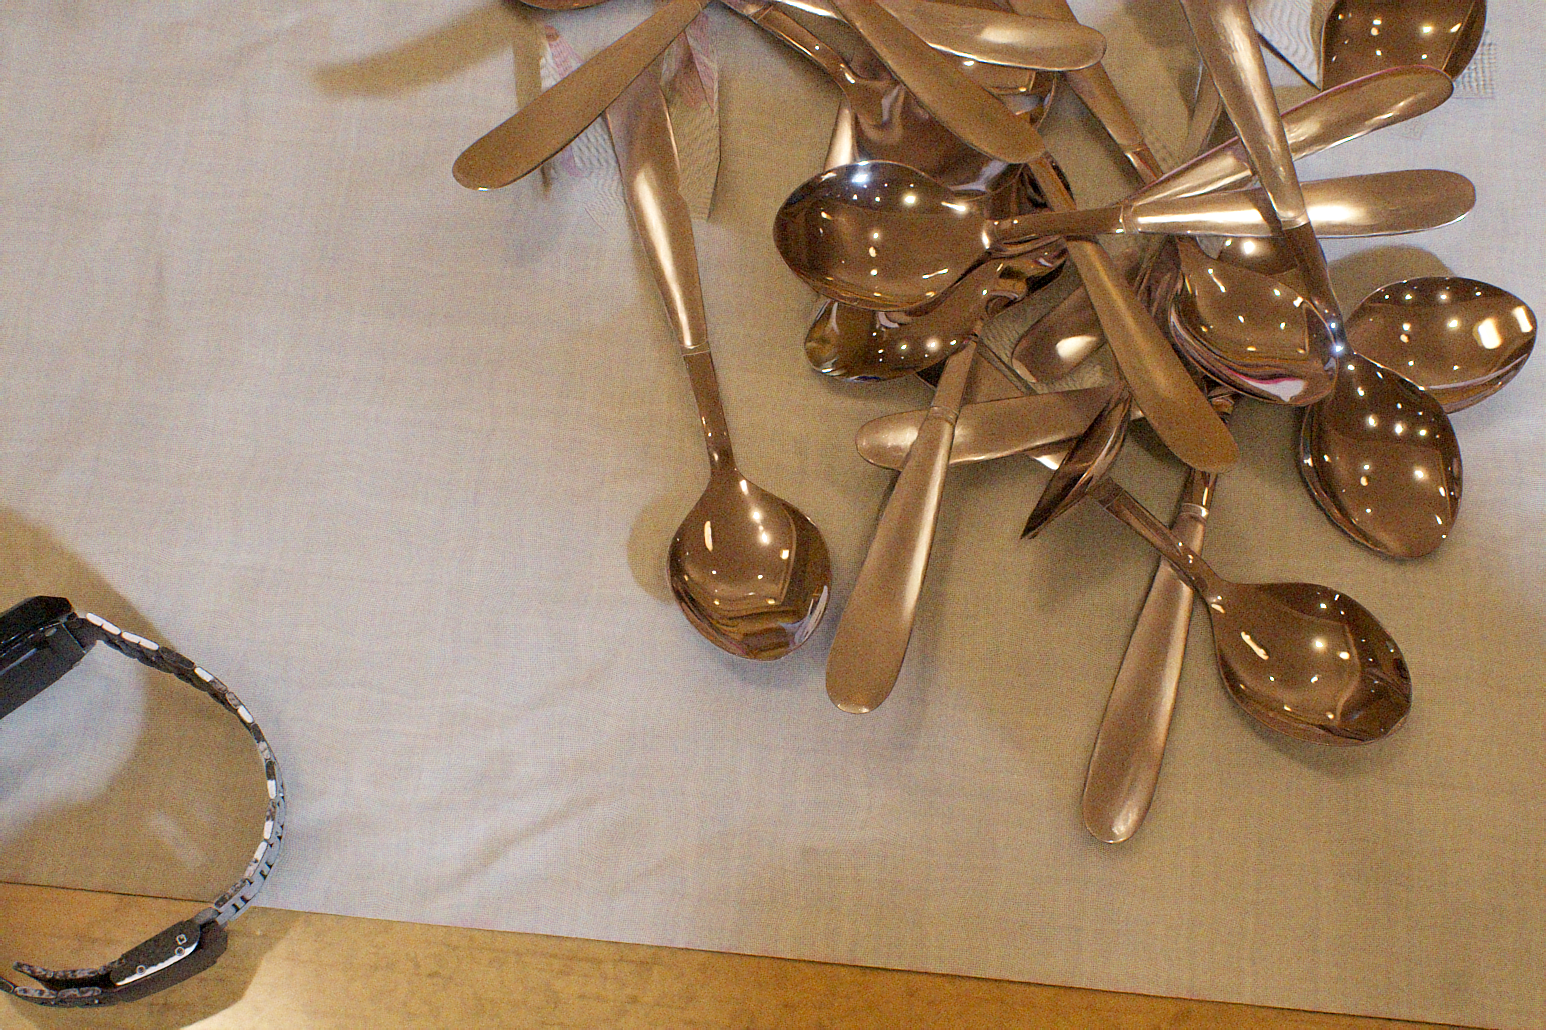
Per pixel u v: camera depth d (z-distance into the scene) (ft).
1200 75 1.584
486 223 1.516
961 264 1.448
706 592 1.410
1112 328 1.407
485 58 1.568
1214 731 1.397
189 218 1.511
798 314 1.500
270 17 1.575
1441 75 1.477
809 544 1.421
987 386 1.469
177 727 1.375
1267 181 1.452
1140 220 1.453
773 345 1.490
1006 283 1.499
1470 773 1.393
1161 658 1.402
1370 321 1.500
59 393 1.458
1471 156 1.568
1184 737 1.395
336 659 1.396
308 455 1.448
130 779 1.361
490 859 1.350
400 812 1.360
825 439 1.466
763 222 1.526
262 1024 1.311
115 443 1.446
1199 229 1.457
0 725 1.370
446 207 1.521
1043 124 1.563
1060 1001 1.333
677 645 1.406
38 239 1.501
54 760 1.364
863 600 1.353
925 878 1.354
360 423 1.458
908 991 1.332
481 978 1.326
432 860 1.349
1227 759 1.390
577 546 1.431
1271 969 1.341
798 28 1.544
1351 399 1.464
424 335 1.484
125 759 1.366
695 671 1.400
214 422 1.454
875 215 1.455
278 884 1.339
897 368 1.450
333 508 1.434
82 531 1.422
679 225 1.510
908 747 1.386
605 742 1.380
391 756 1.373
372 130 1.543
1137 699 1.393
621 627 1.410
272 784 1.293
